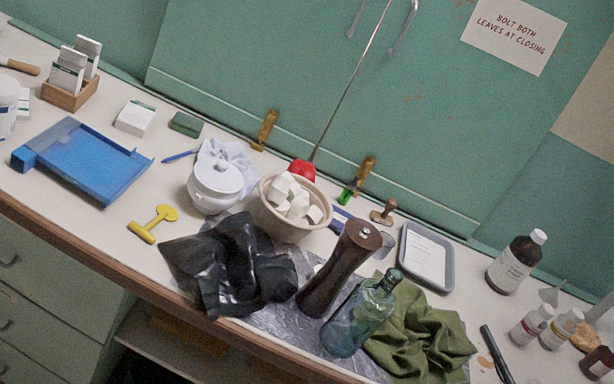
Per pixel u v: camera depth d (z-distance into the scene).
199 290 0.770
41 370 1.097
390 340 0.770
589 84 0.886
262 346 0.722
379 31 1.006
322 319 0.794
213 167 0.935
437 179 1.069
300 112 1.144
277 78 1.135
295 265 0.895
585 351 0.853
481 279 0.991
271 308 0.790
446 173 1.055
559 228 1.017
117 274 0.781
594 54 0.834
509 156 0.981
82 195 0.898
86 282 0.872
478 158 1.012
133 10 1.254
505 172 0.997
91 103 1.163
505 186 1.007
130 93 1.252
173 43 1.205
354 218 0.759
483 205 1.044
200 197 0.909
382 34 1.005
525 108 0.932
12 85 0.929
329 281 0.762
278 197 0.895
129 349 1.550
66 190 0.896
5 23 1.371
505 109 0.951
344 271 0.742
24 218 0.820
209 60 1.185
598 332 0.916
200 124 1.176
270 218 0.918
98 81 1.194
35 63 1.238
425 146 1.053
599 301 1.004
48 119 1.060
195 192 0.919
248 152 1.180
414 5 0.930
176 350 0.964
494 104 0.958
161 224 0.895
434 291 0.923
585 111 0.908
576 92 0.904
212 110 1.223
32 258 0.910
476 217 1.061
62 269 0.885
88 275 0.861
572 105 0.916
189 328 0.983
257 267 0.808
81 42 1.157
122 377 1.450
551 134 0.957
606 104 0.883
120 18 1.278
